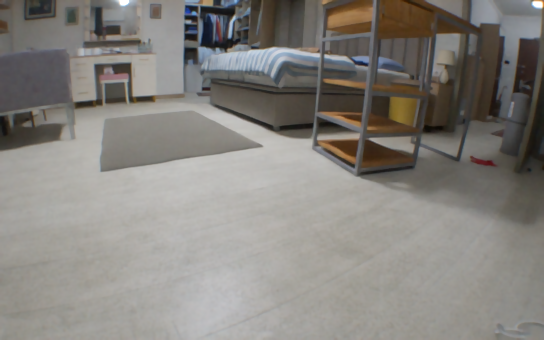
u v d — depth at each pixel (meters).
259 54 2.026
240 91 2.572
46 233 0.678
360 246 0.782
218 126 2.202
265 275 0.651
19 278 0.478
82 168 1.212
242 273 0.652
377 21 1.076
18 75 1.298
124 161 1.322
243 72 2.329
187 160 1.427
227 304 0.549
